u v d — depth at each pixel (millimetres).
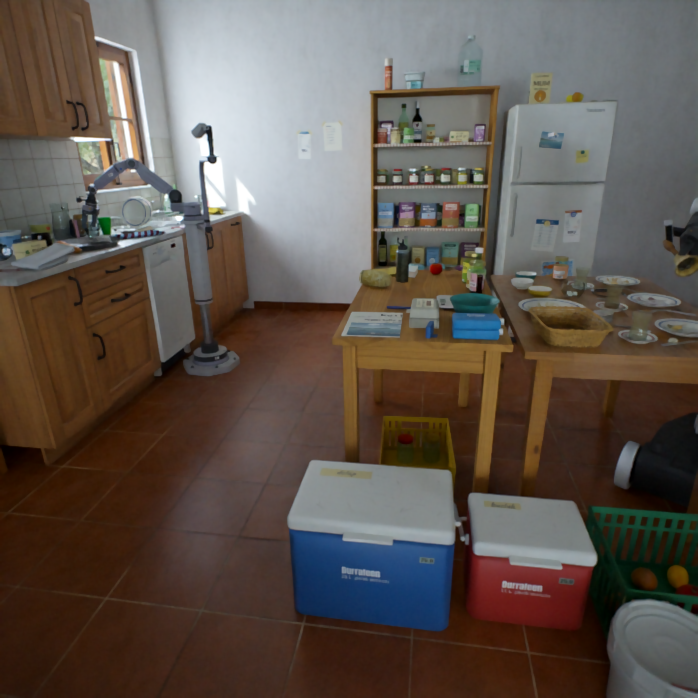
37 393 2192
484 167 3955
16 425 2278
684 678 1124
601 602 1502
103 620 1549
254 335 4010
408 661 1405
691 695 1064
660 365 1598
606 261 4082
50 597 1635
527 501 1596
